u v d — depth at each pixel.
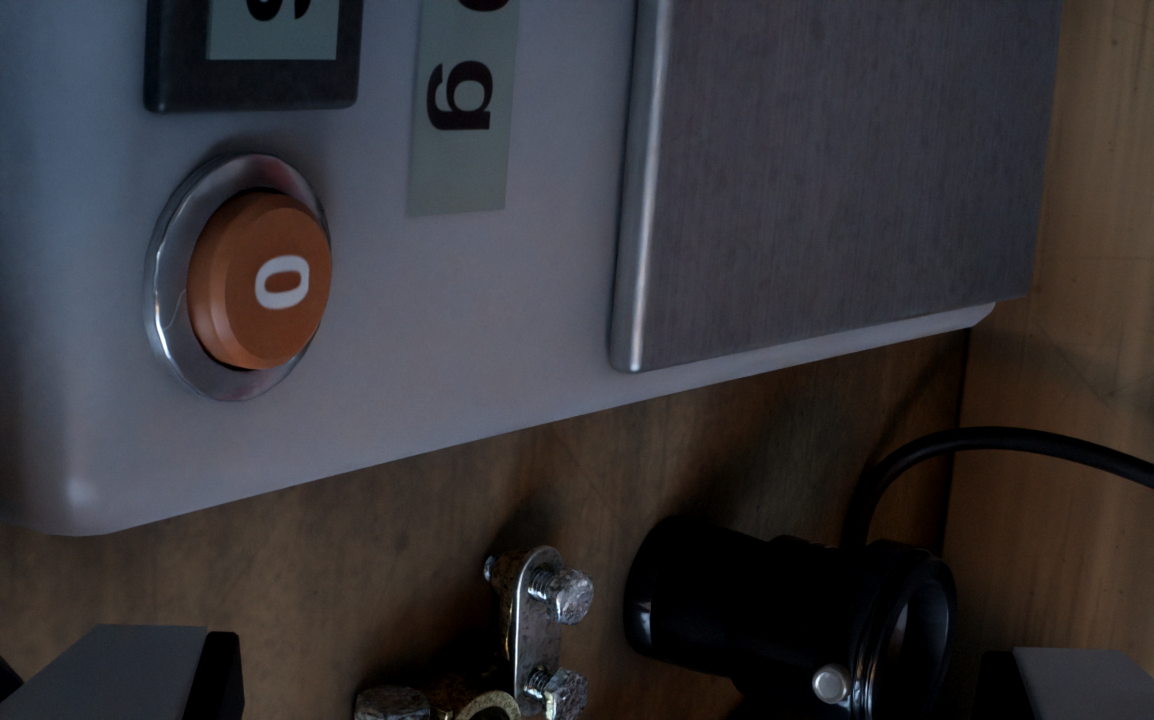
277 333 0.203
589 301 0.266
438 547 0.335
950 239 0.350
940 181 0.339
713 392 0.405
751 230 0.284
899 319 0.340
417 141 0.223
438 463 0.328
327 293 0.208
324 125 0.209
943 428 0.522
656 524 0.399
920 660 0.394
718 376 0.310
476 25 0.226
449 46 0.223
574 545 0.373
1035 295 0.505
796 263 0.299
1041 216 0.498
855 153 0.307
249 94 0.192
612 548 0.386
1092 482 0.510
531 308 0.254
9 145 0.184
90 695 0.103
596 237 0.263
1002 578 0.533
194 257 0.194
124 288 0.191
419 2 0.217
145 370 0.196
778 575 0.377
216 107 0.189
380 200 0.221
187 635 0.109
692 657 0.392
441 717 0.327
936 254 0.346
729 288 0.283
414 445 0.245
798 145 0.290
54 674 0.105
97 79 0.181
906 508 0.514
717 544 0.390
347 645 0.320
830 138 0.298
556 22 0.241
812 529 0.465
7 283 0.189
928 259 0.343
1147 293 0.487
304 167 0.208
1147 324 0.489
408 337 0.233
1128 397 0.498
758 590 0.377
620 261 0.264
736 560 0.386
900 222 0.329
